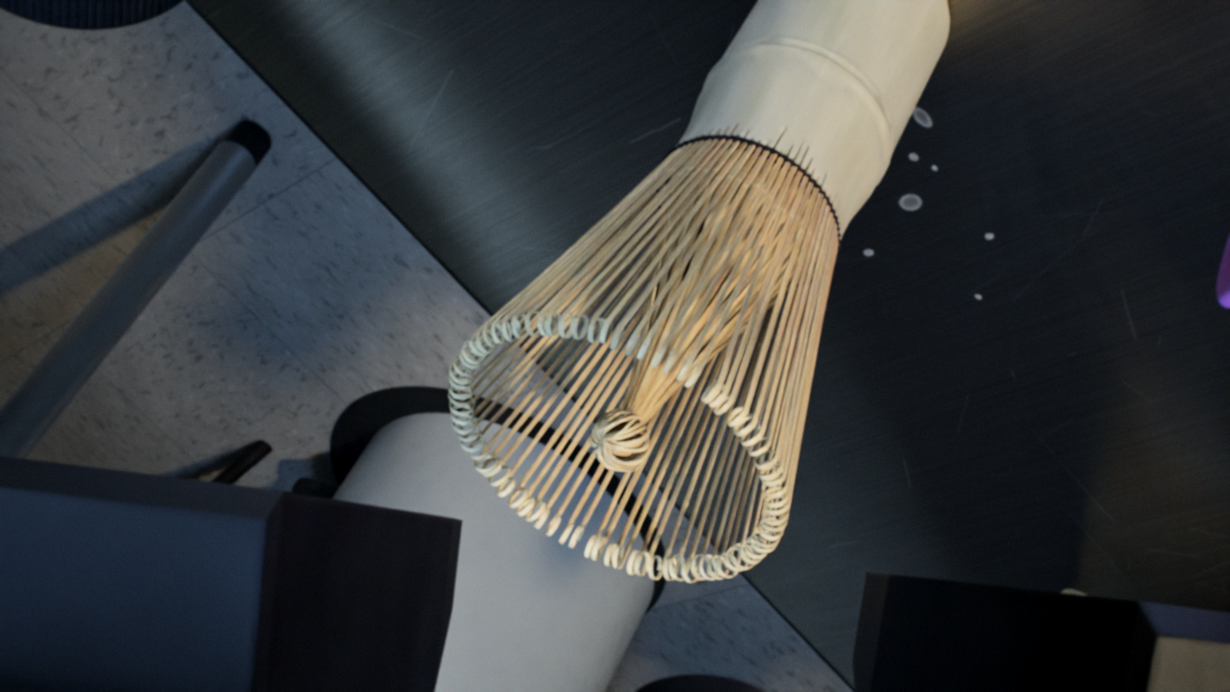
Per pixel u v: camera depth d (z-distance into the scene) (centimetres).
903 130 38.0
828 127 32.4
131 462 249.7
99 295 180.0
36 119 209.1
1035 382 41.1
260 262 210.3
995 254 39.2
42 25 198.2
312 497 15.2
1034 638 16.3
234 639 14.0
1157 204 36.7
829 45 33.2
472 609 196.1
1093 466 42.1
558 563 203.0
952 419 42.9
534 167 42.9
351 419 221.8
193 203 187.4
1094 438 41.5
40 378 173.5
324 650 16.2
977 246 39.2
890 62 33.7
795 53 32.9
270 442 233.5
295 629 15.3
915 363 42.2
